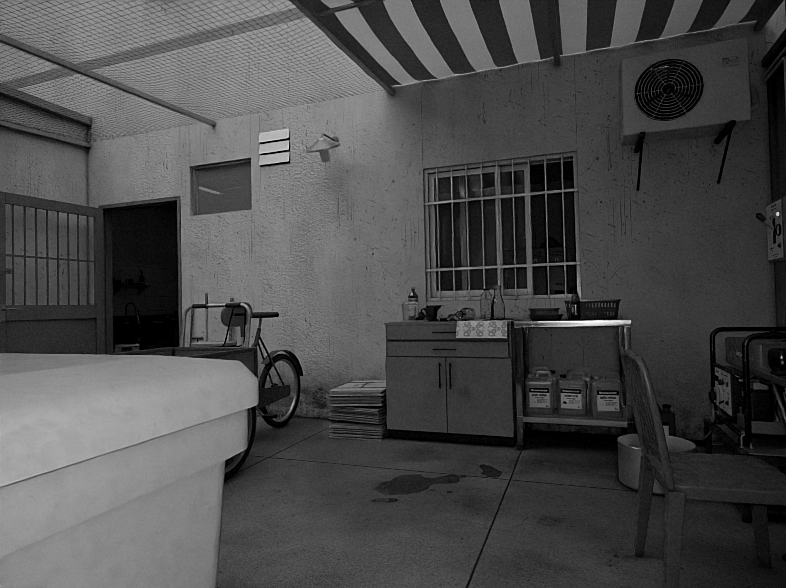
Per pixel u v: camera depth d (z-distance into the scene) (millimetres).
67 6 5689
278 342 4694
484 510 2401
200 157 5026
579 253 3833
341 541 2115
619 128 3727
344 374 4460
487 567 1878
